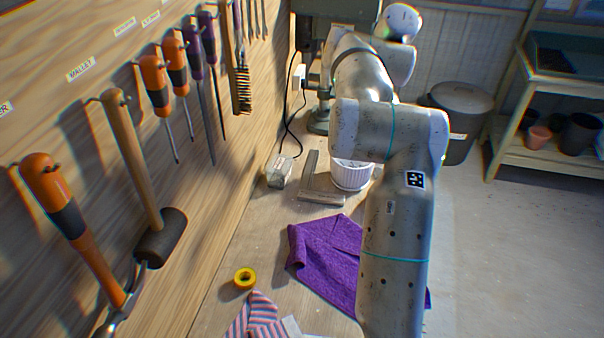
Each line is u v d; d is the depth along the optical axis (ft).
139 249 2.213
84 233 1.685
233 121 3.698
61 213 1.541
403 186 1.933
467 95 8.973
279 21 4.676
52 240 1.703
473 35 9.194
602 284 7.443
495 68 9.571
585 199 9.142
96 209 1.957
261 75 4.331
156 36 2.214
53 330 1.804
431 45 9.597
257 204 4.661
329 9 4.648
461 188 9.281
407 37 3.158
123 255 2.263
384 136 1.985
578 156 8.815
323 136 5.701
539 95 9.751
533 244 8.104
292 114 6.097
